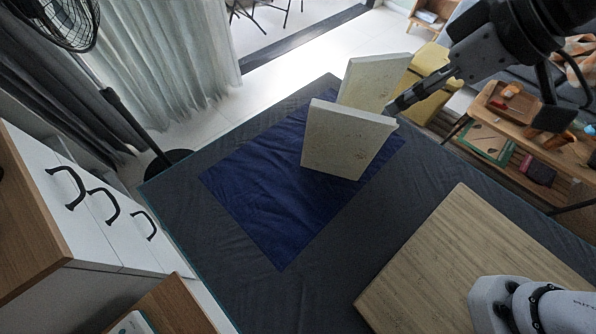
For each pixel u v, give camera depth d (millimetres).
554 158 1099
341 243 463
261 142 580
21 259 351
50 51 806
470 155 1597
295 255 443
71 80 892
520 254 468
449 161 601
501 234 488
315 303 403
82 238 454
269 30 2248
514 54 185
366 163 471
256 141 581
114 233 598
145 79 1248
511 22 176
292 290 411
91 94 976
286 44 2130
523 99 1321
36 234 372
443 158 605
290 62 2001
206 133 1510
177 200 482
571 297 304
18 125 796
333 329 386
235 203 488
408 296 409
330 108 373
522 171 1345
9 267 344
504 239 482
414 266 437
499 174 1530
